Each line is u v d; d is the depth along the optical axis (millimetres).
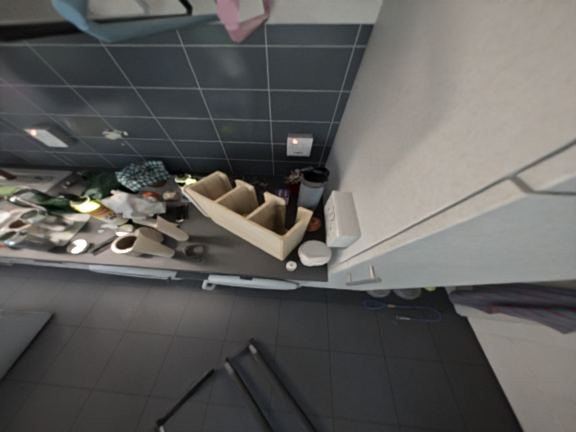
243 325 1193
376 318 1216
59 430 902
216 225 667
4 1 275
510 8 123
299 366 1057
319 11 363
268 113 570
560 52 97
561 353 801
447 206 158
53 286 1366
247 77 479
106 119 638
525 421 883
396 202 233
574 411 745
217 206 424
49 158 876
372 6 352
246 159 776
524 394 896
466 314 1174
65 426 911
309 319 1214
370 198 309
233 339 1144
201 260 576
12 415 936
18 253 595
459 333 1158
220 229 655
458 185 149
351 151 440
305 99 521
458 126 154
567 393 774
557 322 774
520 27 116
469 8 155
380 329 1175
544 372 846
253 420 921
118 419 925
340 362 1068
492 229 155
